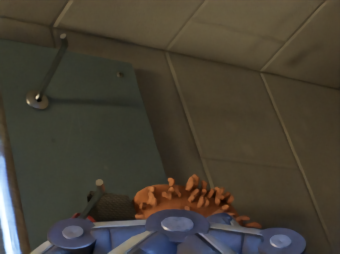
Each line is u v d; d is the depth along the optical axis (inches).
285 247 9.44
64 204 37.06
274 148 50.14
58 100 41.13
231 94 51.20
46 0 43.75
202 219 9.87
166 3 46.58
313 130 53.86
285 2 49.34
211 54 51.75
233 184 45.78
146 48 49.35
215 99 49.92
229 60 52.79
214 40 50.63
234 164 46.95
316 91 57.24
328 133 54.67
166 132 45.45
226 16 48.98
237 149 48.00
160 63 49.16
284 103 53.94
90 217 35.42
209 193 39.91
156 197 37.59
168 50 50.27
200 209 38.91
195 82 49.87
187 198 38.89
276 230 9.76
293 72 55.87
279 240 9.56
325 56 55.29
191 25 48.82
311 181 50.11
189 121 47.22
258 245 9.48
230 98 50.86
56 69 42.50
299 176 49.73
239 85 52.33
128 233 9.58
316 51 54.52
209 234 9.62
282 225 45.90
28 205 35.85
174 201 38.27
